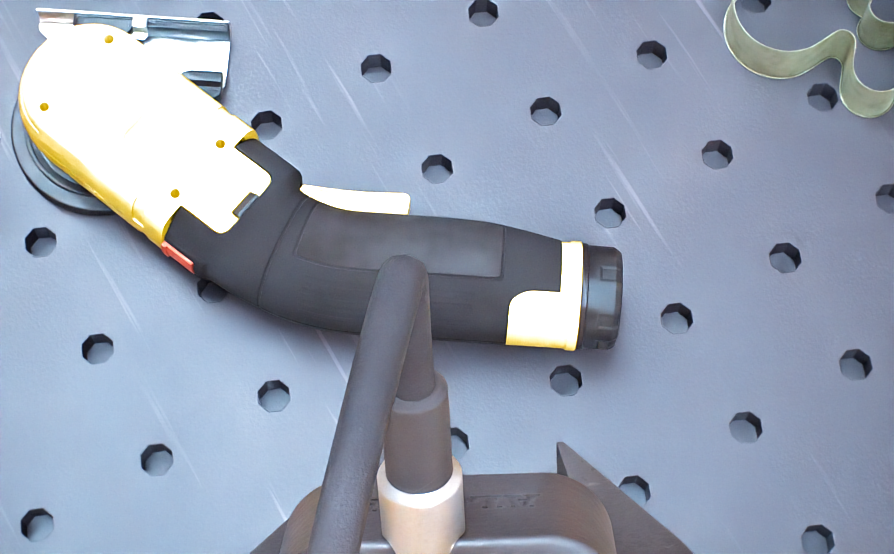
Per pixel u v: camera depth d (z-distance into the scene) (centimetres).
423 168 80.0
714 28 81.3
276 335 76.9
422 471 24.9
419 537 25.4
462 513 25.7
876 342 77.1
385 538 25.9
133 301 77.3
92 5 81.4
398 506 25.2
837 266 78.0
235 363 76.6
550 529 26.0
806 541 75.7
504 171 79.2
